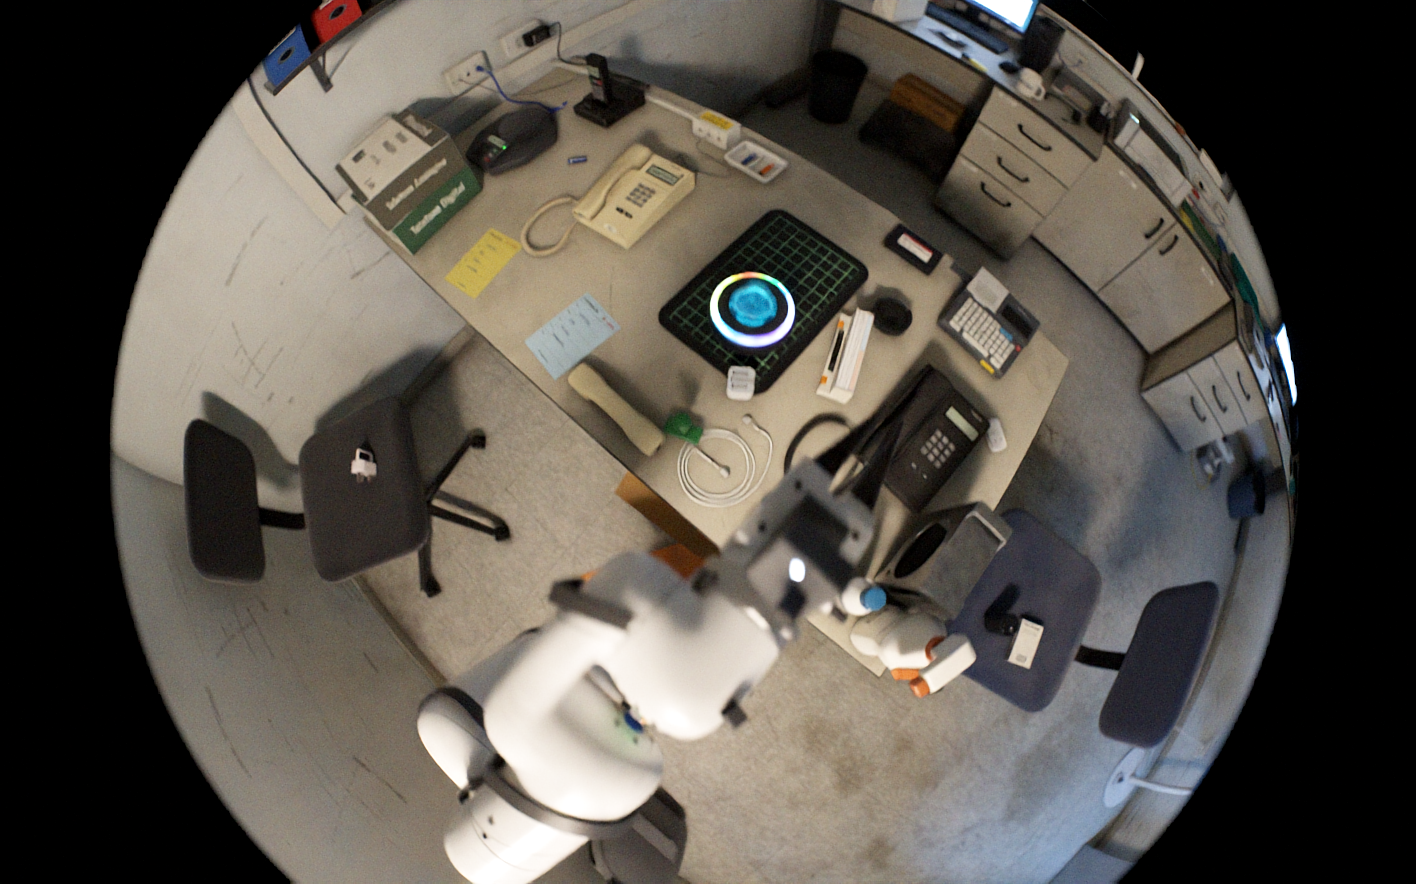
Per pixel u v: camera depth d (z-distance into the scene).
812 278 0.809
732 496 0.725
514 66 0.905
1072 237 1.488
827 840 1.203
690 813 1.237
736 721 0.239
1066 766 1.210
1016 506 1.450
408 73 0.702
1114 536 1.415
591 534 1.444
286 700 0.684
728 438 0.746
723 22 1.301
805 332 0.784
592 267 0.822
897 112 1.755
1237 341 0.844
